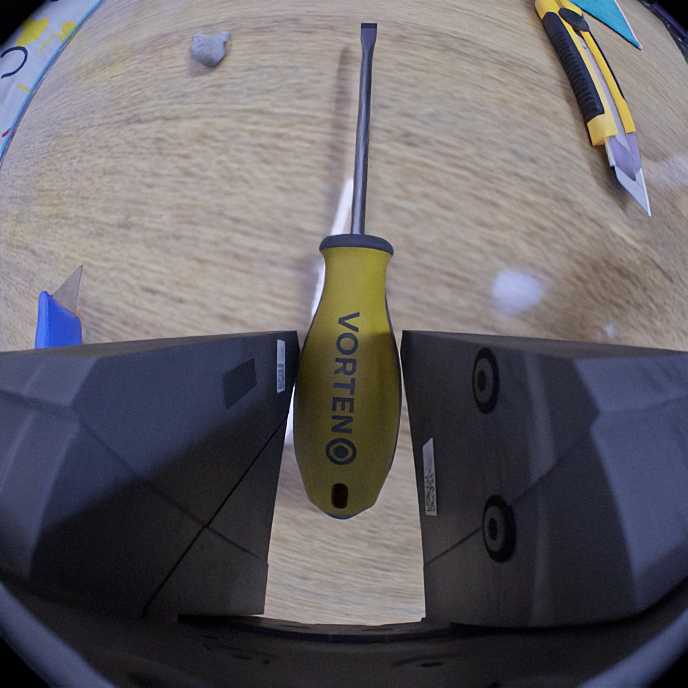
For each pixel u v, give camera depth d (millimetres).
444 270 120
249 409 59
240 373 53
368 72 93
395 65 110
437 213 118
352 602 141
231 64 114
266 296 126
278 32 110
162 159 122
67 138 123
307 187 120
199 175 122
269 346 74
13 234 133
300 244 123
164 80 116
